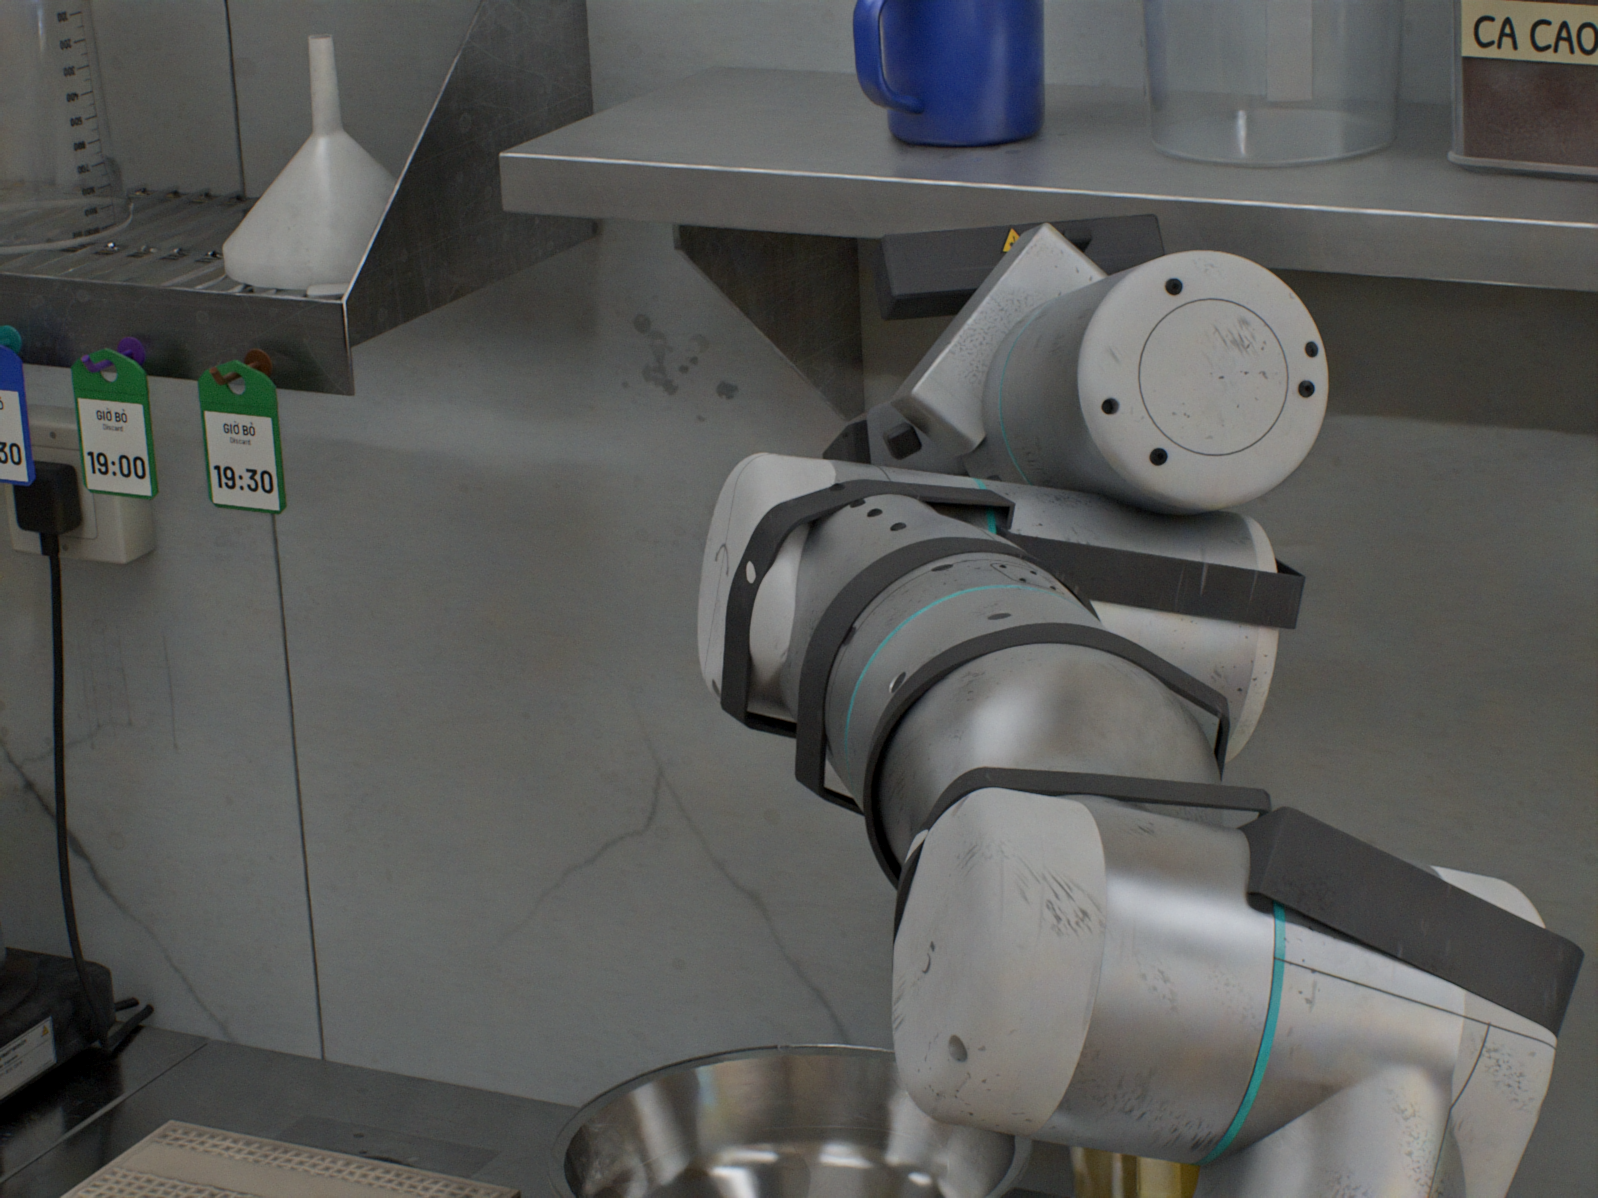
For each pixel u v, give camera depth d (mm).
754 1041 2345
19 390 2094
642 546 2277
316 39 2102
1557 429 2006
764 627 1490
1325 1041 1165
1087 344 1529
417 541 2347
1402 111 1969
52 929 2571
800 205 1910
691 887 2332
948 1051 1158
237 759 2459
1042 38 1944
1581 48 1787
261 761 2451
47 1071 2450
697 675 2286
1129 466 1527
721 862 2317
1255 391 1535
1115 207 1835
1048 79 2075
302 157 2116
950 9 1912
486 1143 2353
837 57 2127
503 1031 2428
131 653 2472
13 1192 2322
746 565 1508
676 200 1940
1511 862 2089
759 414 2215
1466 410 2025
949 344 1660
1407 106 1980
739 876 2314
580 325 2251
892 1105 2241
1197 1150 1183
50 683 2509
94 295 2080
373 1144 2358
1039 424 1587
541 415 2281
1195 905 1163
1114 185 1847
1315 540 2085
